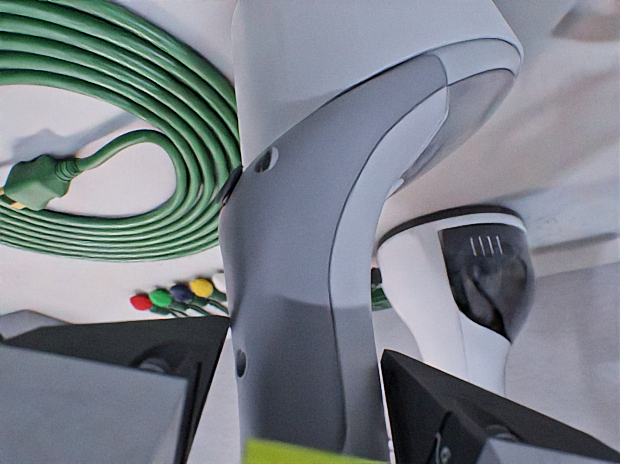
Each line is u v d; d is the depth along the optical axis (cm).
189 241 38.8
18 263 42.5
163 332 9.7
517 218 37.6
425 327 36.4
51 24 21.1
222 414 64.2
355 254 13.0
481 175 33.8
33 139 28.3
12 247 38.2
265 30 17.5
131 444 5.4
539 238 43.0
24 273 44.3
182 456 8.9
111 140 27.3
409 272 37.1
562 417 46.9
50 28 21.1
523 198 36.8
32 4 20.1
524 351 51.2
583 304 50.9
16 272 44.1
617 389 46.0
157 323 10.4
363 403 11.3
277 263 12.3
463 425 7.8
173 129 27.2
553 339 50.5
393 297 39.1
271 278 12.2
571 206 38.3
